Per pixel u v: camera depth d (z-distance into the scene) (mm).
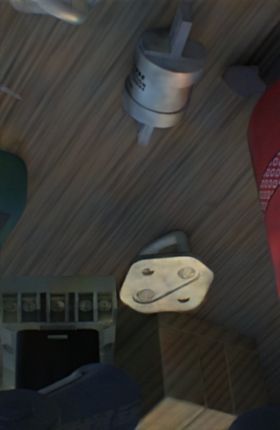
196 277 464
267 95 413
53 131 429
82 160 443
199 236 487
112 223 476
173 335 519
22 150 436
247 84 400
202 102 421
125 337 549
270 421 184
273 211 382
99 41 393
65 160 442
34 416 163
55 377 471
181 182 457
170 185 459
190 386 501
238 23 390
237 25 391
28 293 495
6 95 412
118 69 405
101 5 380
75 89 411
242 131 435
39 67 401
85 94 414
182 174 454
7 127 425
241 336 549
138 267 453
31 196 459
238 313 538
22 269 499
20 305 489
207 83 413
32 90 410
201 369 515
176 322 527
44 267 498
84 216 471
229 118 429
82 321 498
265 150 401
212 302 529
